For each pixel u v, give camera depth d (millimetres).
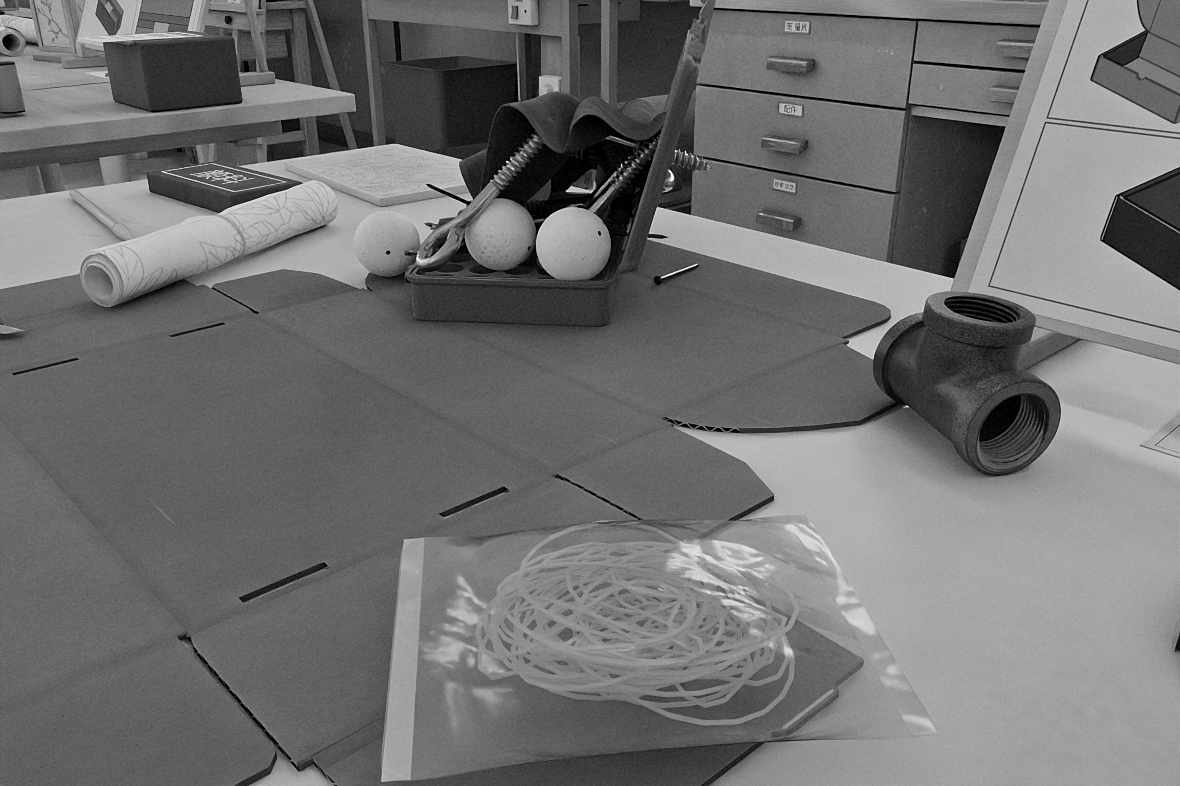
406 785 262
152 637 319
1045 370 524
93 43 1507
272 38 4336
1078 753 276
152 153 4998
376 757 272
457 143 3865
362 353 540
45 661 308
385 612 330
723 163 2279
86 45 1528
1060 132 497
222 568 354
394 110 3997
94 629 322
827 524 386
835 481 416
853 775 269
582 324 577
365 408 476
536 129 571
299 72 4414
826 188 2093
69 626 324
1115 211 476
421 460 428
